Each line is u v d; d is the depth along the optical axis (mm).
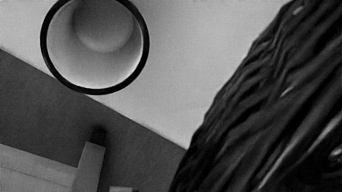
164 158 1156
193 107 359
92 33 340
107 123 1133
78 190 895
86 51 333
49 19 281
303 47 105
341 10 101
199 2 341
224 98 135
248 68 131
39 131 1134
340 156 192
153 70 352
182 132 364
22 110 1121
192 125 362
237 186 98
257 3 343
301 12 119
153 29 345
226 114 126
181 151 1153
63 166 955
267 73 121
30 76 1103
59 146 1143
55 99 1117
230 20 345
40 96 1114
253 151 96
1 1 338
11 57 1092
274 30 138
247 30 347
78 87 291
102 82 300
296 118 93
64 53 309
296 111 92
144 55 288
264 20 345
